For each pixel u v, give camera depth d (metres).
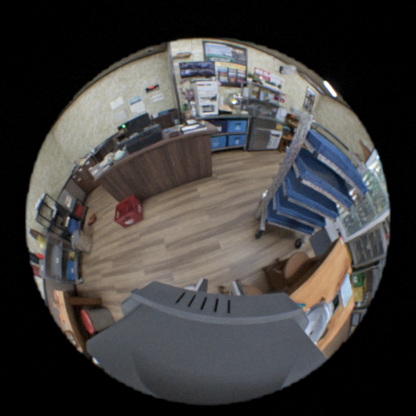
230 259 1.095
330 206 0.559
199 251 1.150
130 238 1.246
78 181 1.346
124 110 1.030
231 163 1.742
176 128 1.027
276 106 1.194
